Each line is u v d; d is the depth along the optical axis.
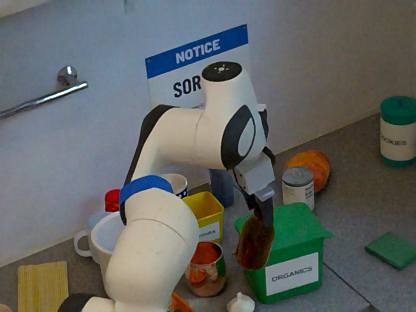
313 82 2.755
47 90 2.359
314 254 2.261
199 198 2.520
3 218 2.454
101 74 2.413
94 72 2.401
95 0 2.317
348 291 2.311
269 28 2.600
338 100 2.830
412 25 2.840
